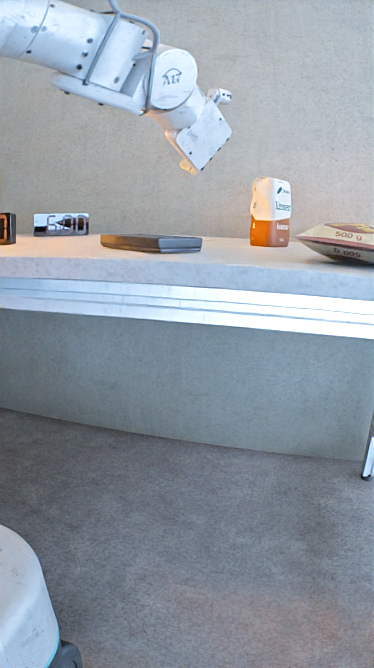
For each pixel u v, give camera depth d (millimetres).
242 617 821
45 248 699
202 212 1405
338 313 504
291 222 1346
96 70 379
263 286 496
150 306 543
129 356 1595
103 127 1407
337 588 891
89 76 378
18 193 1543
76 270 540
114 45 368
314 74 1201
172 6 1233
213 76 1279
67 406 1718
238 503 1250
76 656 584
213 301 524
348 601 844
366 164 1241
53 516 1139
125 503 1230
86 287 554
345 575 933
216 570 973
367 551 1013
